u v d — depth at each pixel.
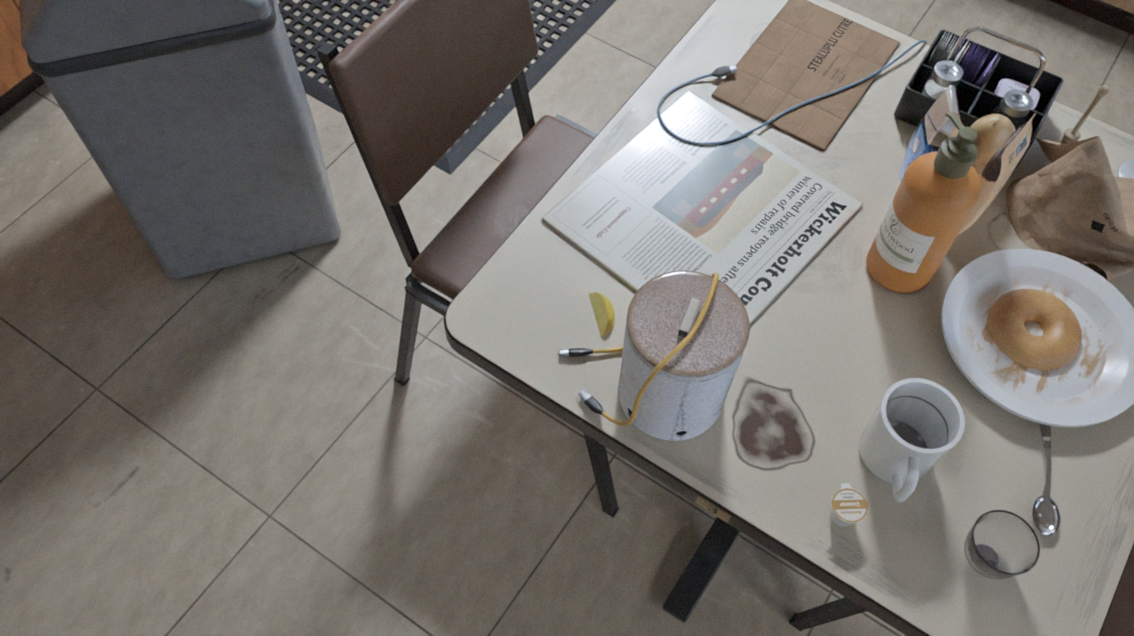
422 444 1.840
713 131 1.258
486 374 1.918
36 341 1.941
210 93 1.625
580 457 1.831
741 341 0.924
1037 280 1.144
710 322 0.932
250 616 1.672
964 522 1.000
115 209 2.111
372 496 1.786
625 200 1.199
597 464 1.610
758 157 1.237
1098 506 1.011
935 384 0.974
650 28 2.422
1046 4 2.489
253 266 2.040
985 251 1.175
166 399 1.880
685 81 1.311
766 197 1.204
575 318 1.118
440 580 1.708
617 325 1.114
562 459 1.829
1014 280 1.144
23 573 1.703
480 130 2.234
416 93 1.331
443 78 1.368
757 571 1.725
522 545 1.743
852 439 1.045
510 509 1.777
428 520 1.764
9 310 1.977
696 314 0.936
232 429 1.850
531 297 1.131
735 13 1.380
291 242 2.018
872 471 1.020
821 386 1.078
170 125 1.656
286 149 1.788
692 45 1.346
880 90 1.308
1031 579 0.970
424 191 2.149
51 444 1.828
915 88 1.297
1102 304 1.120
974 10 2.473
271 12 1.544
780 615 1.686
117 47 1.494
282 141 1.768
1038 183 1.167
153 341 1.945
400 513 1.770
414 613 1.679
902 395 0.999
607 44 2.391
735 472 1.024
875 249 1.126
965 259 1.168
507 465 1.821
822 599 1.702
